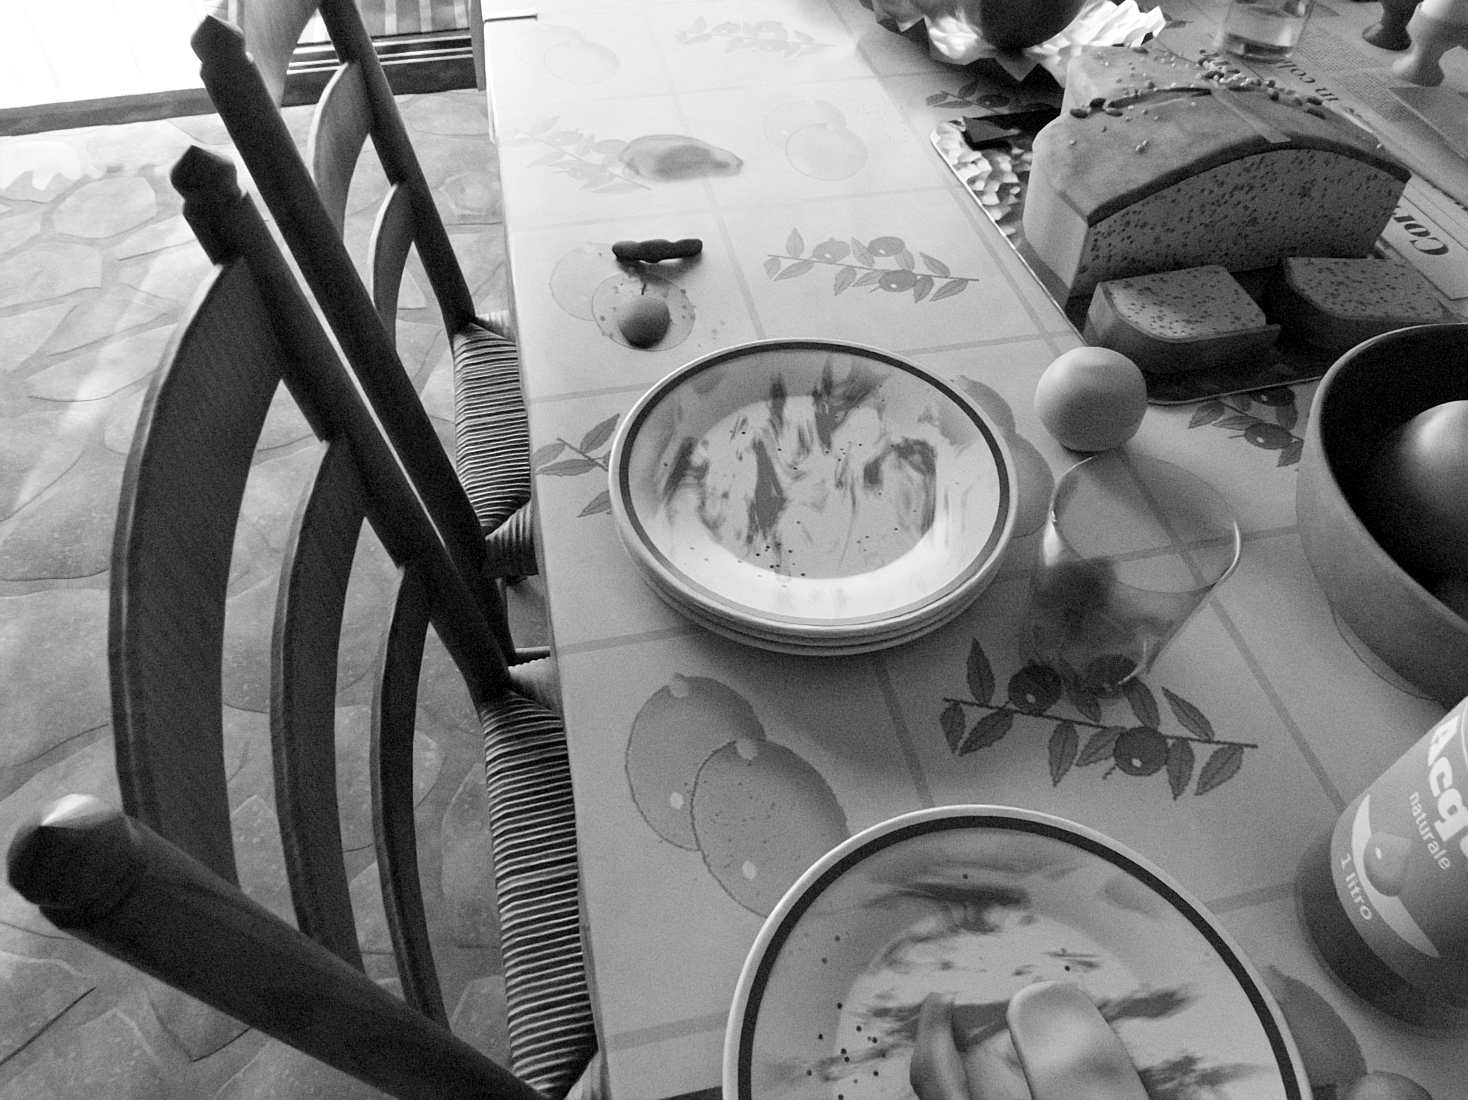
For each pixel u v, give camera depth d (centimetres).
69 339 176.7
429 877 116.5
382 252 87.3
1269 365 59.3
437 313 182.8
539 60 83.2
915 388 53.6
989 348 60.2
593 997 47.3
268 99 57.0
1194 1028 35.1
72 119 226.1
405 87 236.4
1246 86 63.4
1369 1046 35.6
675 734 43.4
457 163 215.5
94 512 150.9
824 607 44.3
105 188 208.2
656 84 80.7
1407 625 39.7
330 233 63.7
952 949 37.1
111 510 151.2
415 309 183.3
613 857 39.9
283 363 52.1
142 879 26.0
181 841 30.5
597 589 48.3
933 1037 34.1
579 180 71.3
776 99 79.4
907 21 88.0
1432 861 30.8
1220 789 42.1
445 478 81.3
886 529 48.2
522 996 65.5
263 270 48.7
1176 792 42.0
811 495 49.5
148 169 213.4
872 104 79.2
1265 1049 34.1
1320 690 45.3
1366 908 34.0
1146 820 41.2
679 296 62.9
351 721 129.1
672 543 46.6
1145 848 40.4
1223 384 58.1
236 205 46.2
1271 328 57.9
